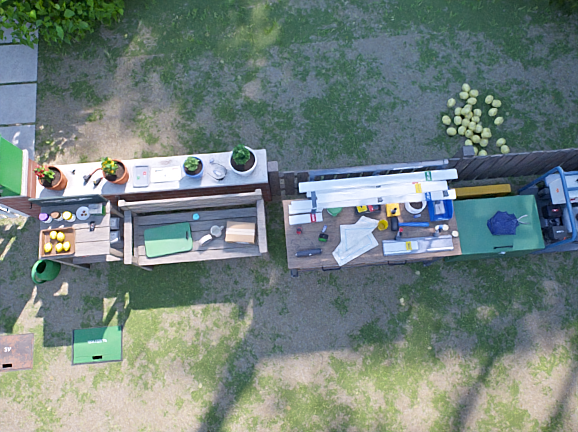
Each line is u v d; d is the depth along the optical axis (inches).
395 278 174.11
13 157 142.96
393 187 128.76
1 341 170.39
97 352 169.21
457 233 145.50
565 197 148.07
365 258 144.35
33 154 185.86
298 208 135.75
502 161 160.60
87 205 148.68
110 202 150.87
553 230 159.74
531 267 173.98
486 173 173.04
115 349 169.45
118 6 182.58
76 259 162.38
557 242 154.61
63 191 152.21
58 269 174.46
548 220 164.60
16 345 170.04
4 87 192.30
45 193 152.10
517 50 193.94
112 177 148.11
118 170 148.61
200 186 152.39
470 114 185.36
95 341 170.12
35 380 166.78
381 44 195.63
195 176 147.85
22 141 187.09
